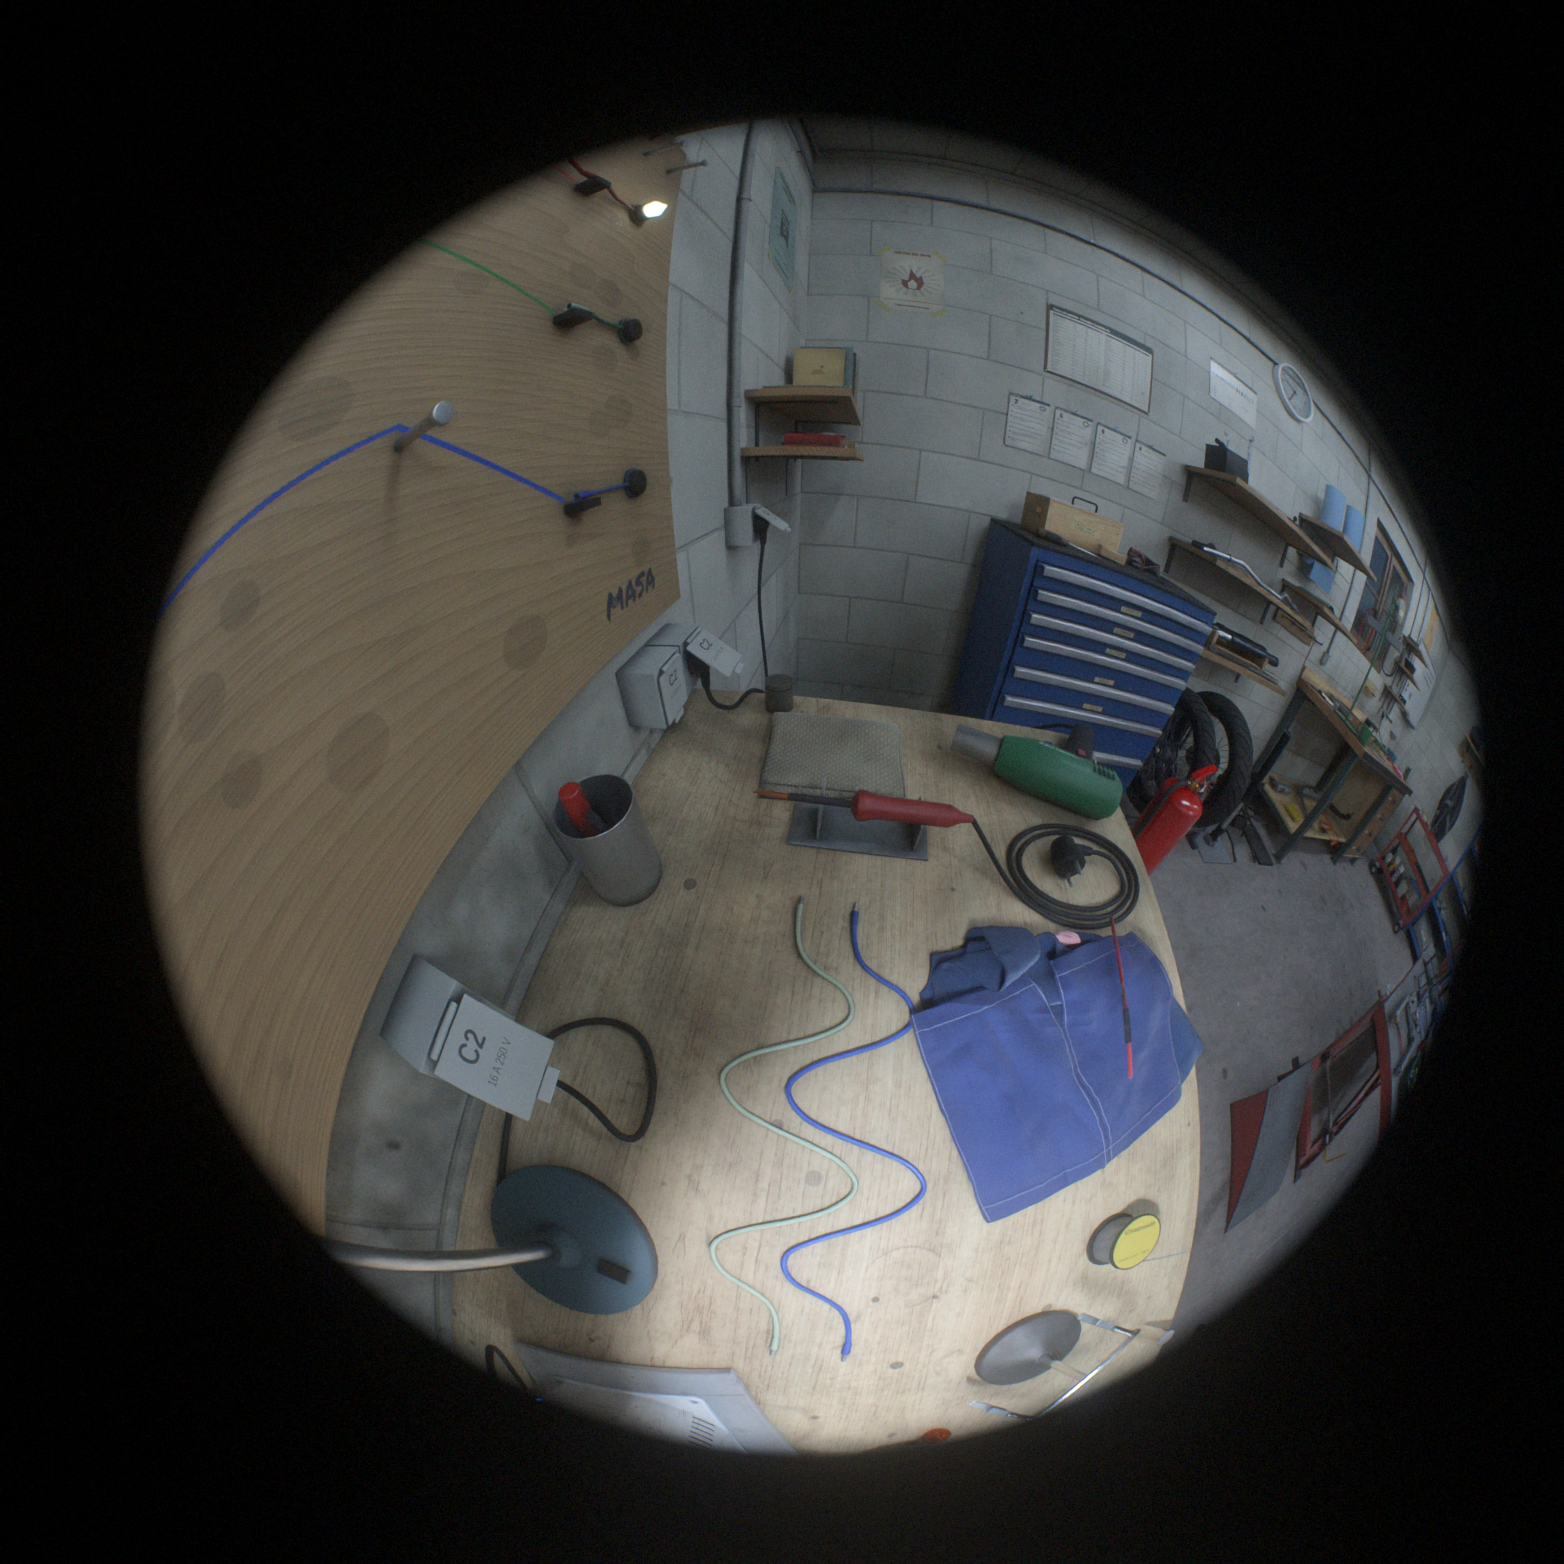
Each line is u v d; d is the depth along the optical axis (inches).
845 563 54.87
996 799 18.77
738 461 22.18
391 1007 5.39
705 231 6.65
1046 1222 5.90
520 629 9.00
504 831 10.50
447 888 8.08
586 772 14.96
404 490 3.87
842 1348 3.18
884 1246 6.18
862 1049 10.77
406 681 5.65
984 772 20.15
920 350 30.83
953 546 50.32
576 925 13.34
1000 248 14.49
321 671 3.42
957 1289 4.66
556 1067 9.47
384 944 5.13
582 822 11.43
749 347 18.83
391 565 4.39
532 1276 3.35
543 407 6.40
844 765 19.80
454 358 2.86
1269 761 39.40
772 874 15.56
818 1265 5.75
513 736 9.56
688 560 20.74
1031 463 39.07
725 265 10.36
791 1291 5.02
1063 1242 5.13
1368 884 37.70
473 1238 3.74
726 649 19.88
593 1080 9.43
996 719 47.26
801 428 40.99
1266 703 50.34
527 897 11.68
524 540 8.09
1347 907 36.02
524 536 8.03
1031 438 36.37
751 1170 8.03
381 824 5.34
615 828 11.66
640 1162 7.77
